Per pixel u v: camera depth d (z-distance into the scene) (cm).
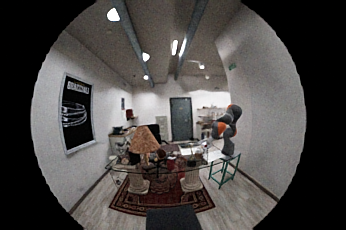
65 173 35.9
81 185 56.7
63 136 53.1
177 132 401.6
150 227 25.0
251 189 57.0
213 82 396.9
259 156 74.7
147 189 112.2
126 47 123.1
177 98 392.7
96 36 58.3
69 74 54.7
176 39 160.7
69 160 54.7
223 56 141.3
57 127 43.4
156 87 386.2
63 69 38.5
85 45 61.4
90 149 114.0
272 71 37.9
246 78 98.2
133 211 62.6
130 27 63.1
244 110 119.4
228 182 101.9
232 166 143.1
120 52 133.2
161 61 205.4
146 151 70.6
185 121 400.5
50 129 28.9
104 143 166.2
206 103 400.9
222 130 76.1
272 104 53.8
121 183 122.8
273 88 46.1
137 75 275.1
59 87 41.5
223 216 38.6
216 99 402.4
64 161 43.5
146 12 48.1
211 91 398.9
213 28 99.6
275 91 43.6
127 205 71.7
